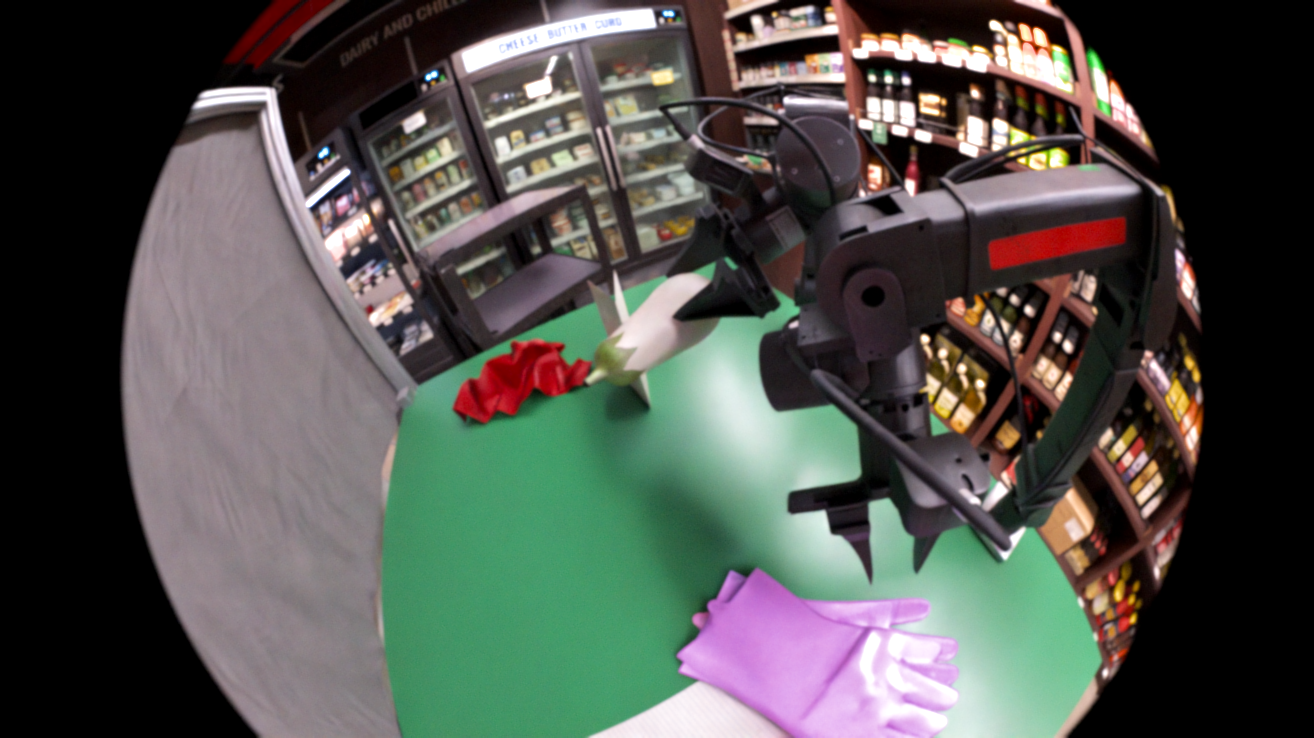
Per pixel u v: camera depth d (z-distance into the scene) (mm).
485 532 444
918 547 193
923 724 126
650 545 398
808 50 1106
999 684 115
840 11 563
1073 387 131
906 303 140
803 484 414
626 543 406
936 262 118
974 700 121
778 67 1182
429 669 273
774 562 350
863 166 1039
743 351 622
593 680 277
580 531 428
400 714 200
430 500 501
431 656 290
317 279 467
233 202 158
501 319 1307
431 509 486
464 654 299
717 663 263
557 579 380
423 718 207
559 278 1465
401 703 217
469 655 298
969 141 548
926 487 117
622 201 1810
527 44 1021
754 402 532
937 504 107
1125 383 65
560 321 834
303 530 271
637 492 458
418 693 239
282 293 345
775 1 847
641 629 320
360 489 459
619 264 2059
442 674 271
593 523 434
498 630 328
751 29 1241
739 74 1449
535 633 325
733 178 229
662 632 314
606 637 317
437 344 1774
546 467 517
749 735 202
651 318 321
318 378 440
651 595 350
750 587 320
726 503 421
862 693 186
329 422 448
